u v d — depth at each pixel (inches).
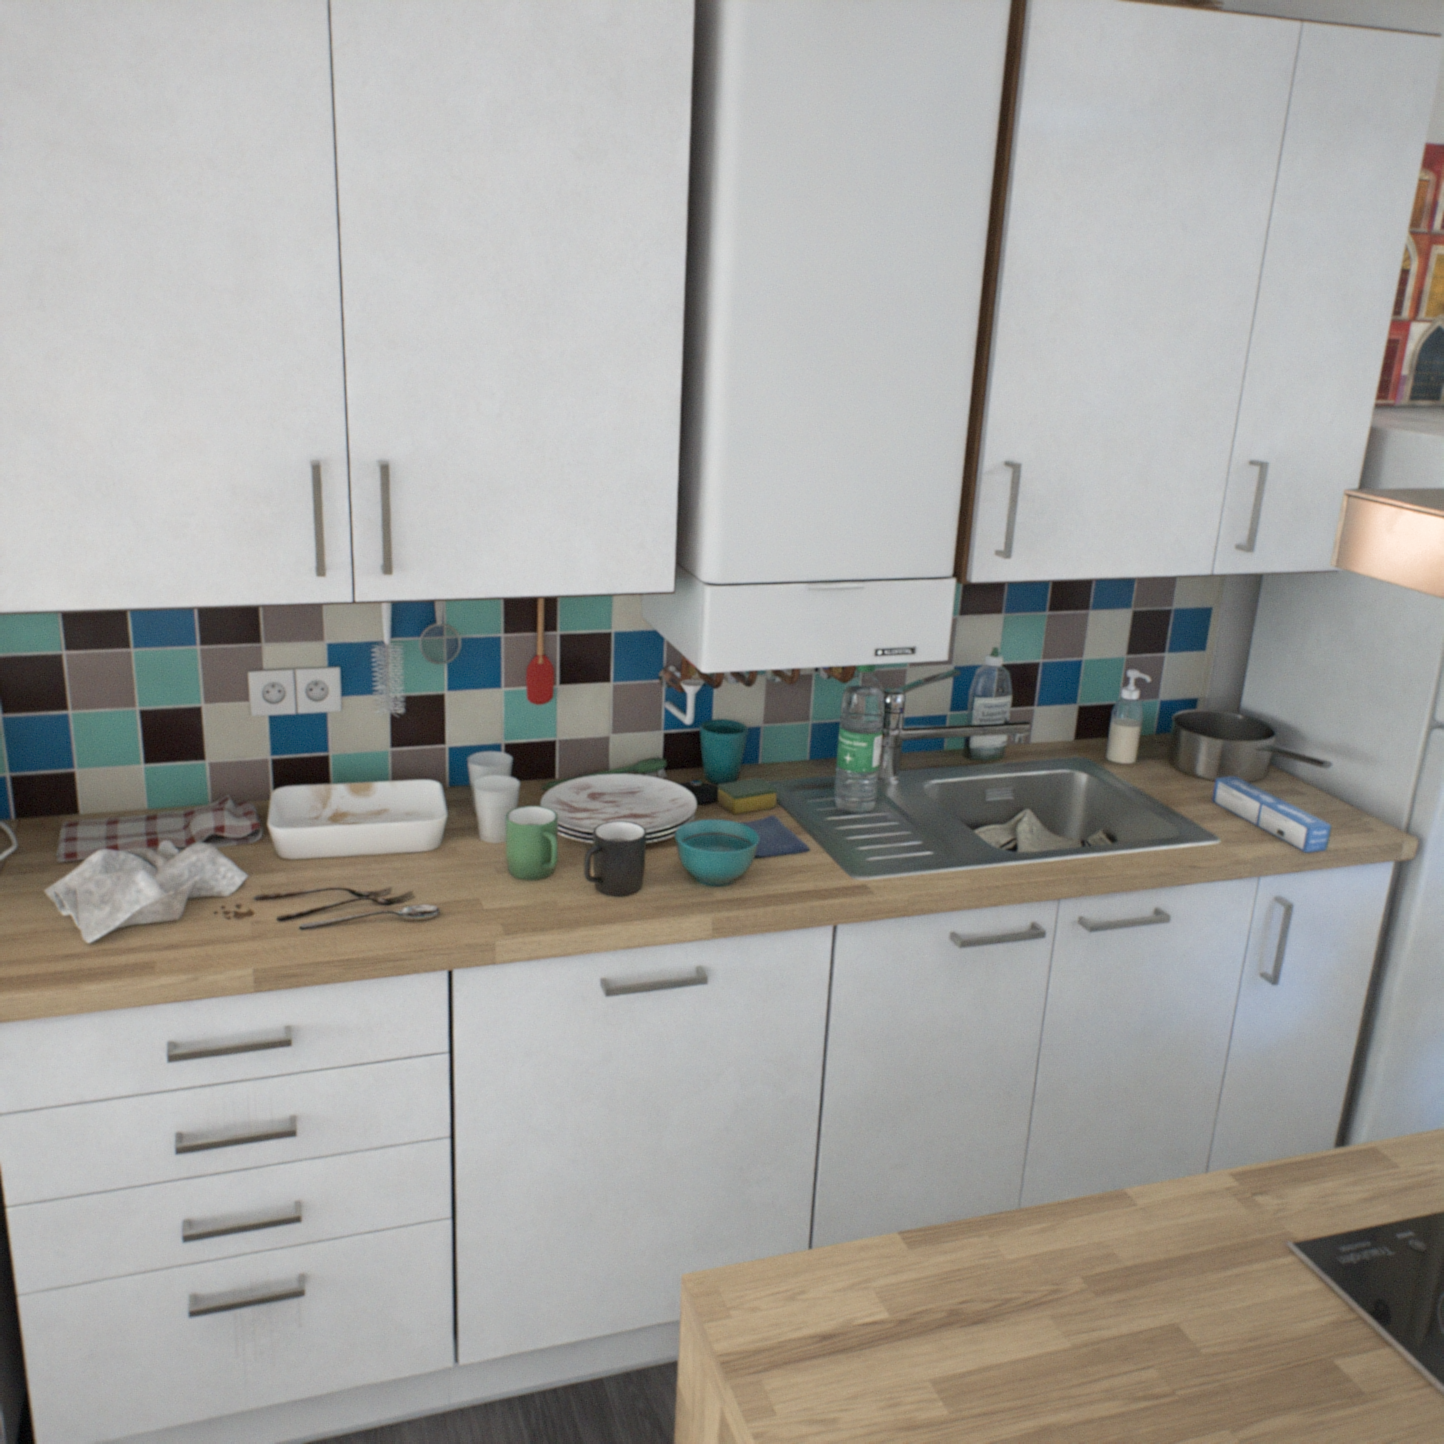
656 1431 90.51
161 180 70.91
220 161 71.48
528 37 74.30
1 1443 79.32
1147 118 87.10
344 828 86.98
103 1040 73.72
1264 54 88.30
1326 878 98.82
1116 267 89.59
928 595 91.28
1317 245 93.87
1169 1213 58.26
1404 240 95.96
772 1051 87.98
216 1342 81.57
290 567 78.82
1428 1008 105.30
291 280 74.25
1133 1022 97.18
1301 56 89.17
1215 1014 99.48
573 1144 85.32
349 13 71.29
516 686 99.64
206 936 77.34
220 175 71.68
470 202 75.90
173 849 84.77
